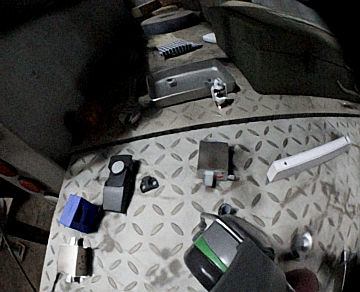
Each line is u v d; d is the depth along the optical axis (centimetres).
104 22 70.8
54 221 32.2
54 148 37.0
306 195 11.7
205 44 40.7
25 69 29.0
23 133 29.4
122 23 103.5
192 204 21.2
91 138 40.0
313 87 12.3
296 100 16.9
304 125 14.7
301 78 13.2
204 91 27.5
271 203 15.0
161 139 29.5
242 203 17.5
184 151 25.9
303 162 11.5
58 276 24.9
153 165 27.6
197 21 58.5
